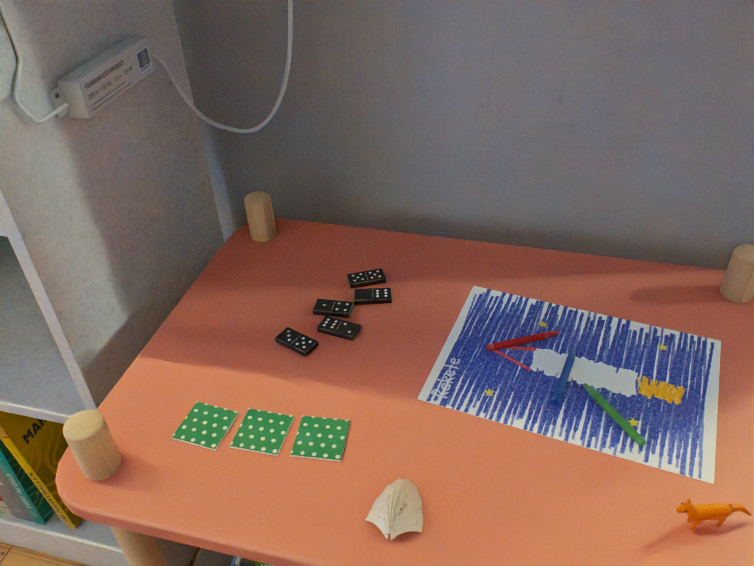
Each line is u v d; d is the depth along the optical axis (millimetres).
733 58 826
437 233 1097
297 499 641
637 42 843
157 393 754
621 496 631
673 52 839
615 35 845
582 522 611
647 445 674
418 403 729
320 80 985
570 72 886
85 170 806
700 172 923
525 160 979
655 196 961
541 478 649
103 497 650
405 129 998
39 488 1120
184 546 1190
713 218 959
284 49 970
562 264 913
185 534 619
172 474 668
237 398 744
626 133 917
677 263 1018
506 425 701
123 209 888
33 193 730
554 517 616
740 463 654
